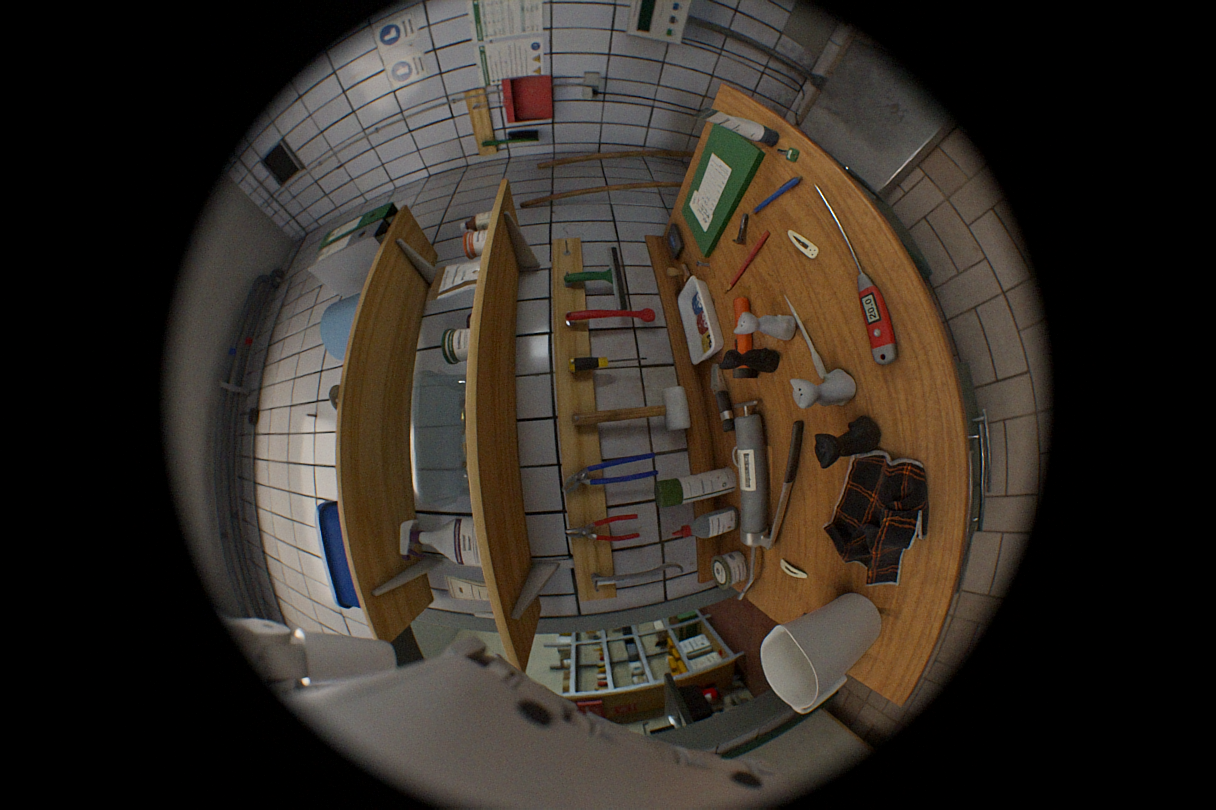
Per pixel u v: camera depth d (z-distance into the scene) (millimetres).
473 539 391
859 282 181
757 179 298
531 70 447
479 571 519
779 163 236
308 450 500
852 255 182
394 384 510
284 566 338
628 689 1157
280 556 345
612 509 597
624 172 917
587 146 912
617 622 511
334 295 640
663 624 2071
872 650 97
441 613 455
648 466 630
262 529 342
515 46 314
